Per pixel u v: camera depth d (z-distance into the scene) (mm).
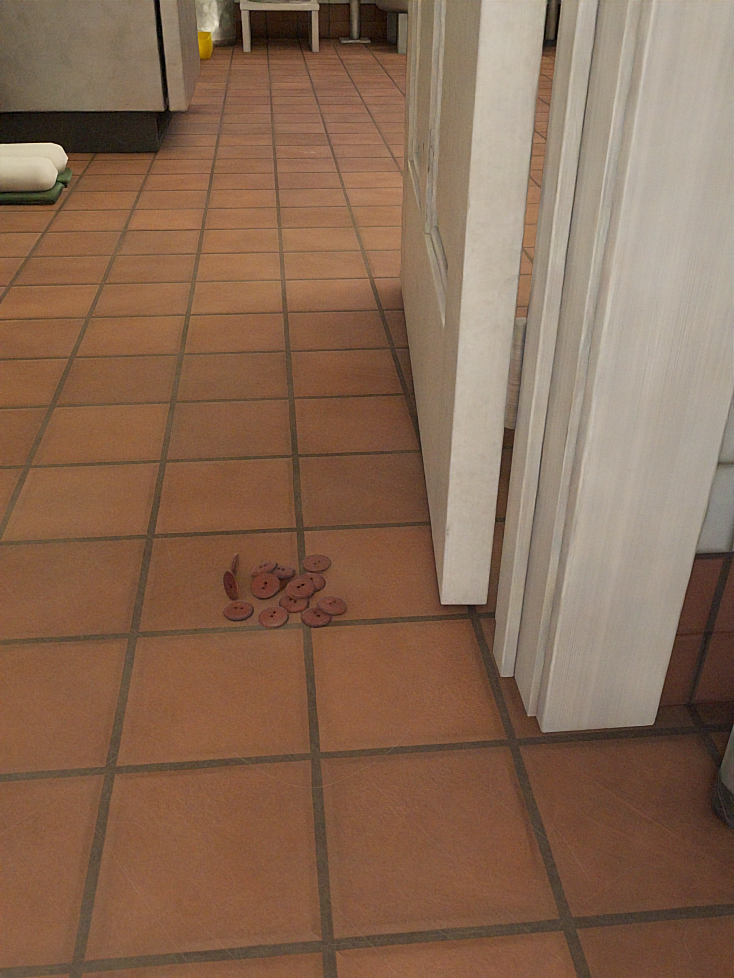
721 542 670
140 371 1282
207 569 902
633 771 697
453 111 830
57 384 1244
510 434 1142
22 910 594
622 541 635
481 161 638
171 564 908
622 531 630
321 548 934
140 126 2375
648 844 643
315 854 632
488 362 717
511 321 700
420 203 1117
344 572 901
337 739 720
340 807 666
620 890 612
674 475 610
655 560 647
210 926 587
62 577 888
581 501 614
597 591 656
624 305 543
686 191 511
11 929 583
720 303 549
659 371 568
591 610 665
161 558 916
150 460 1077
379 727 731
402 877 618
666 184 508
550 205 583
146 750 708
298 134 2629
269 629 828
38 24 2223
